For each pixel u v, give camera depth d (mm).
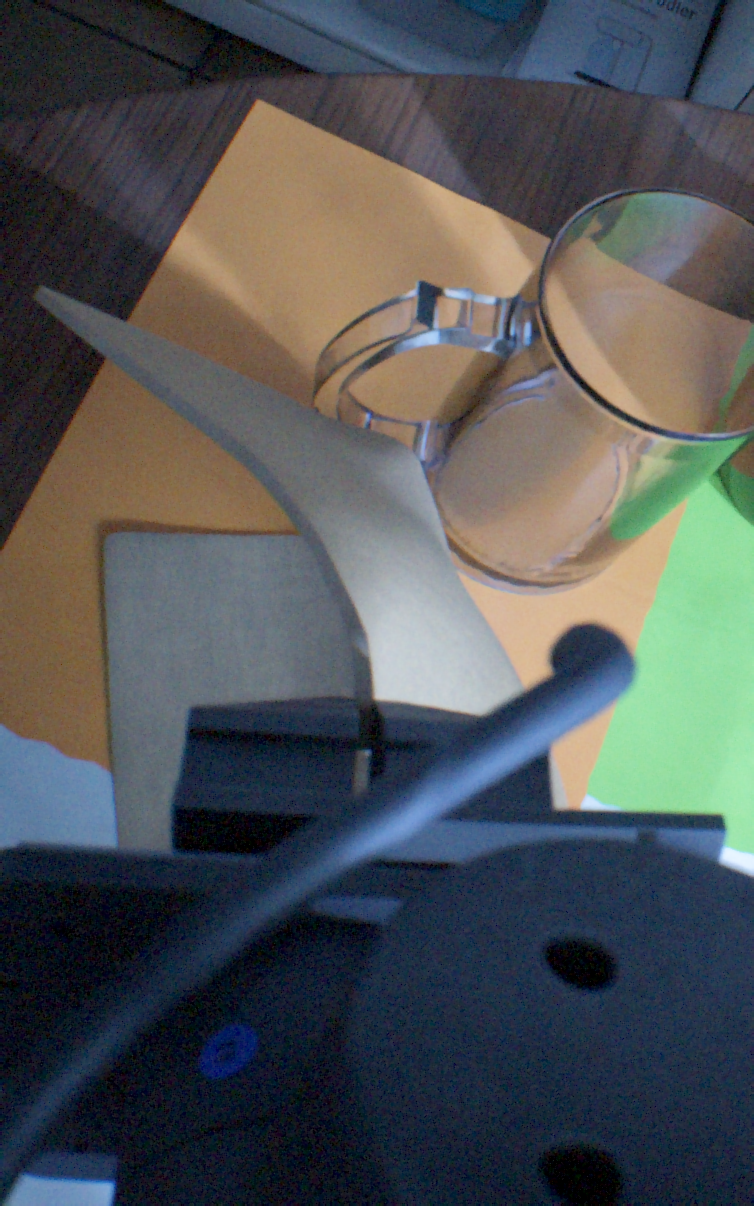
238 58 1536
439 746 149
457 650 386
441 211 666
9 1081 131
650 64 1586
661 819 249
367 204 653
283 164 647
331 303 629
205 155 636
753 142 746
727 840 599
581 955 148
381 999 131
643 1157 128
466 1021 133
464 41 1533
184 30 1526
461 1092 126
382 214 654
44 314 584
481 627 416
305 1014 213
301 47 1512
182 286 609
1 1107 129
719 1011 146
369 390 621
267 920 138
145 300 601
